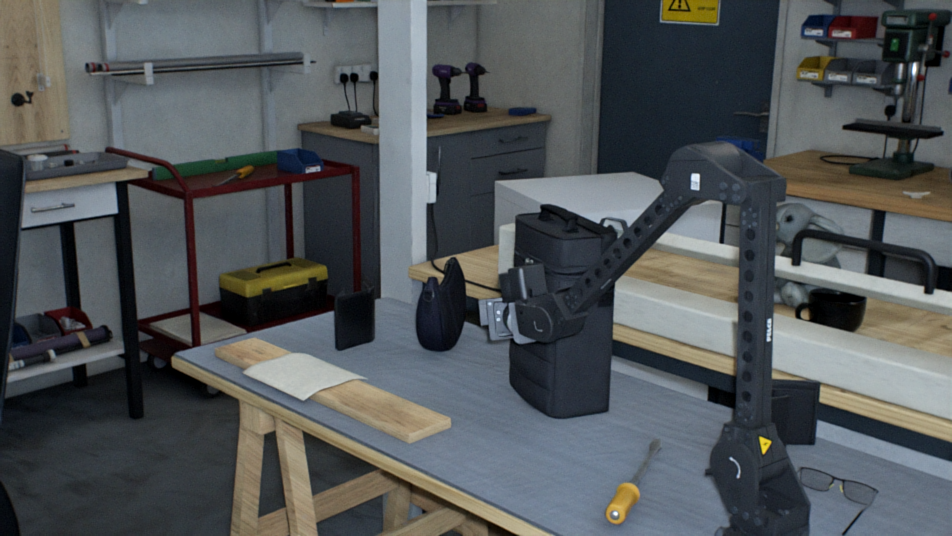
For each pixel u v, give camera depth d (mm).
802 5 4270
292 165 4348
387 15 2593
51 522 3221
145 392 4183
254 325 4335
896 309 2402
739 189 1367
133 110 4249
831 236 2080
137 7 4179
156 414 3984
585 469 1804
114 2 4012
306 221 4931
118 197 3718
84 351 3857
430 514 2428
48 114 3995
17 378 3634
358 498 2588
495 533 2713
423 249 2715
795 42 4318
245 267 4769
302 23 4732
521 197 3689
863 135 4194
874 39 3965
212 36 4432
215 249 4641
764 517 1421
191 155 4470
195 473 3534
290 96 4762
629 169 5128
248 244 4757
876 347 1934
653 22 4889
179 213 4483
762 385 1436
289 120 4783
